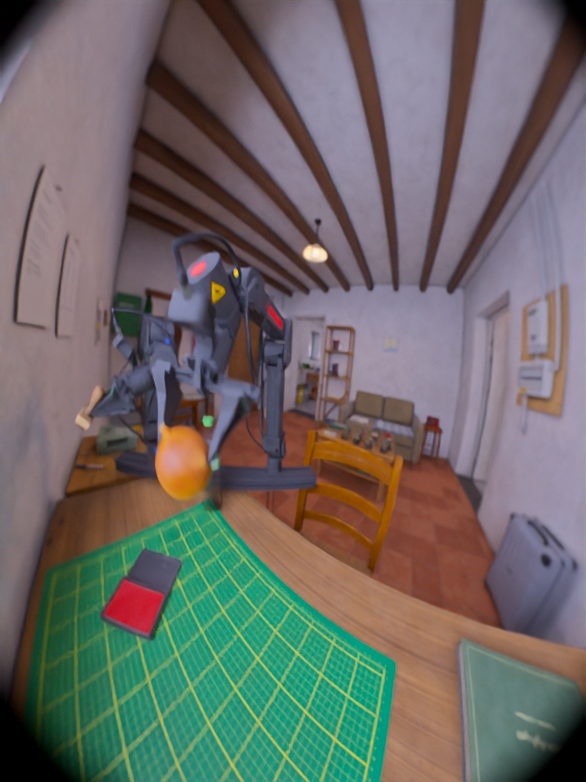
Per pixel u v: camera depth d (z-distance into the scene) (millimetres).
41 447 176
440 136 610
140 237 1604
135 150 746
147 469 437
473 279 1752
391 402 2753
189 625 160
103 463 422
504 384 1473
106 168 378
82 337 510
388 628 186
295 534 410
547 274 502
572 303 341
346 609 230
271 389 528
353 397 3445
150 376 316
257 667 135
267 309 367
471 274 1762
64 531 159
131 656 86
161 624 142
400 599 232
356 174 1135
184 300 142
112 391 232
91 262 509
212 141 812
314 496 1627
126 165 662
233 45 337
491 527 835
